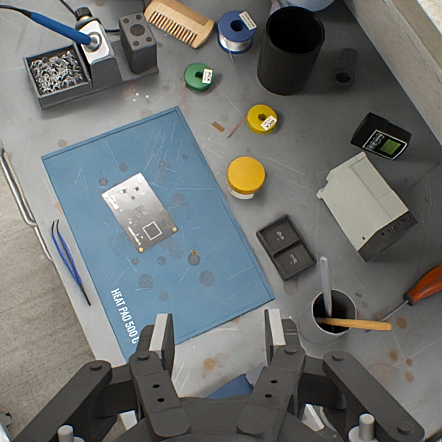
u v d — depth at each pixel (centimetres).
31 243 158.4
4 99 84.8
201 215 80.9
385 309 78.8
